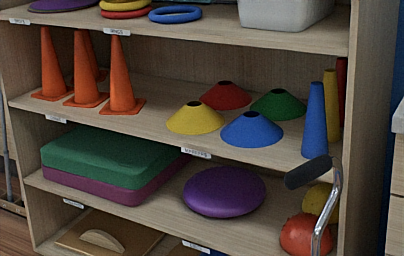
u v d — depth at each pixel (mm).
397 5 1419
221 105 1650
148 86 1896
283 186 1793
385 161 1623
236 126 1436
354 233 1360
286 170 1292
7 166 2453
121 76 1653
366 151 1340
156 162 1766
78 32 1706
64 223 2193
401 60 1493
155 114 1645
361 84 1177
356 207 1332
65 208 2185
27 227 2352
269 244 1502
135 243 2024
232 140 1416
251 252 1473
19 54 1859
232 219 1629
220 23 1387
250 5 1281
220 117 1559
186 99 1751
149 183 1769
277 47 1191
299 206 1673
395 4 1392
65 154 1837
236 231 1569
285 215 1632
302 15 1227
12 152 2718
